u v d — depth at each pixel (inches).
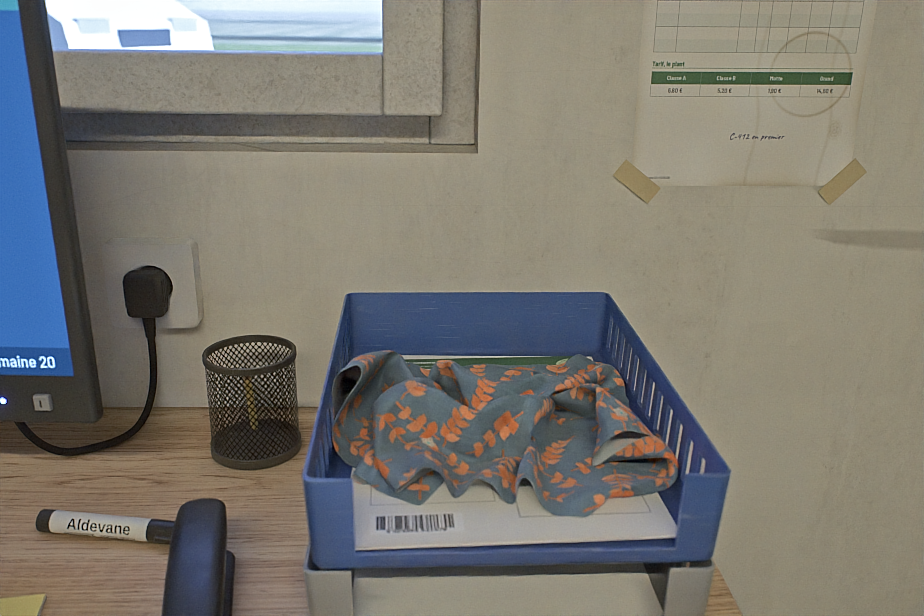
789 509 36.76
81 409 24.30
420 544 20.69
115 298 31.79
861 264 33.09
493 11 29.56
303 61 30.12
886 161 31.75
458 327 32.44
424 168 31.32
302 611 22.61
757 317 33.71
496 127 30.90
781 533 37.16
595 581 23.59
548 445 25.36
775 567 37.75
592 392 25.92
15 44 20.93
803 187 31.99
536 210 31.98
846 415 35.30
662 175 31.61
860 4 29.80
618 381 28.87
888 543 37.50
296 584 23.67
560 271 32.82
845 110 31.01
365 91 30.53
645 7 29.62
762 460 35.90
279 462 29.77
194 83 30.26
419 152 31.24
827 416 35.29
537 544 21.02
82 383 24.02
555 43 29.98
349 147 32.16
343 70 30.26
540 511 22.12
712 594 23.49
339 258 32.38
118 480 28.74
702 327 33.78
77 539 25.54
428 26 29.81
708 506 19.95
